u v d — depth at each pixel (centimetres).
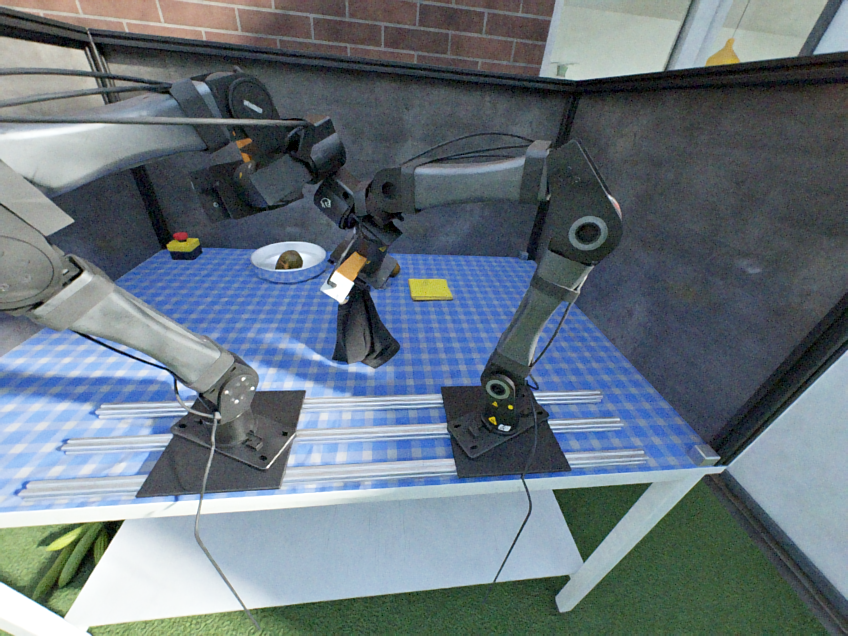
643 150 76.9
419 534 100.1
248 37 100.4
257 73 92.4
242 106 33.0
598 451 55.8
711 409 60.6
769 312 51.6
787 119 49.5
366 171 109.7
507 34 106.0
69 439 52.4
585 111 99.0
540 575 93.6
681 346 66.8
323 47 103.4
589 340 87.3
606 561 82.0
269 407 57.6
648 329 75.1
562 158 32.0
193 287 94.6
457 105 101.9
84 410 57.2
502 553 97.5
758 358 53.1
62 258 27.3
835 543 106.3
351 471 49.5
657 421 65.2
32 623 68.2
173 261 107.4
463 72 95.0
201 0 95.0
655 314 73.2
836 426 106.4
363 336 70.0
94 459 50.0
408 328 85.6
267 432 52.2
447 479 51.7
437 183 39.6
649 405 68.8
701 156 62.8
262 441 50.8
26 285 25.8
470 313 94.3
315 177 43.7
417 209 45.7
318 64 90.4
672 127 69.2
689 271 65.1
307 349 75.4
